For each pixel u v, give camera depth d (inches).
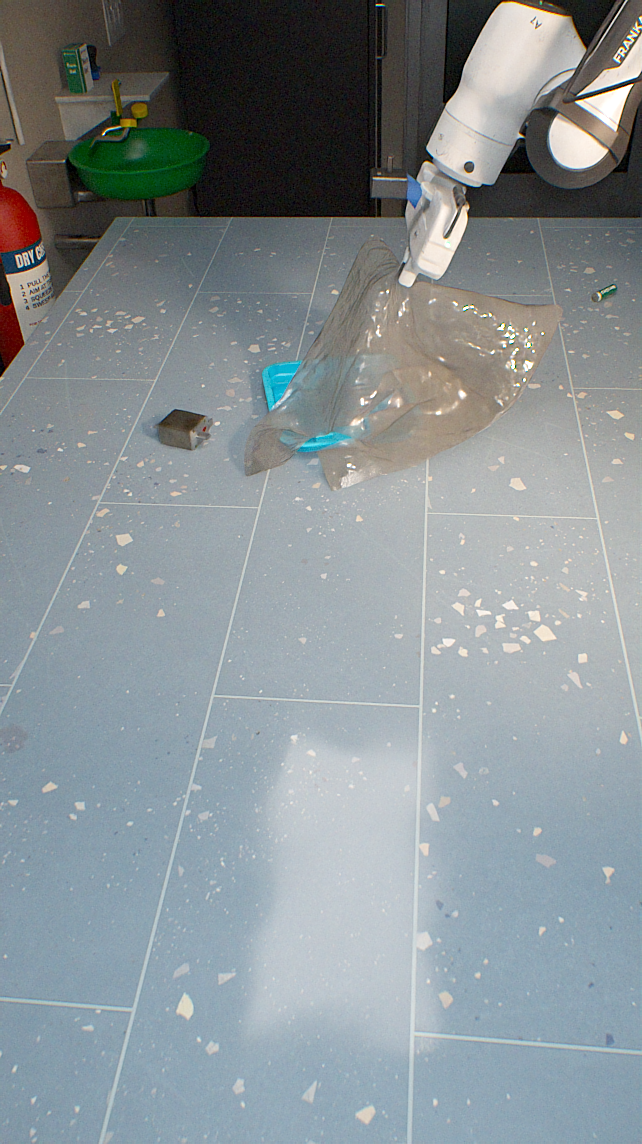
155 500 44.37
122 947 27.52
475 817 30.49
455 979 26.46
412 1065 24.76
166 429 47.29
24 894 28.93
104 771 32.40
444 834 30.05
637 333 55.48
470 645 36.42
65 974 26.95
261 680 35.39
